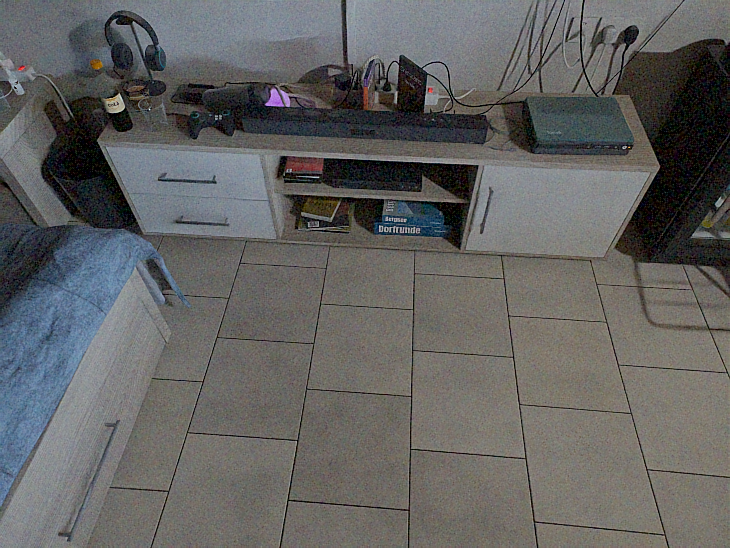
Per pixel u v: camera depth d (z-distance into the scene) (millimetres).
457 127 1640
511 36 1784
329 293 1925
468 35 1792
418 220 1922
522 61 1849
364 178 1813
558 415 1621
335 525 1422
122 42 1917
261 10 1782
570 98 1735
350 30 1792
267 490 1481
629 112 1788
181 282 1961
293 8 1768
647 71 1846
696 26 1720
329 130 1676
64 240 1303
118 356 1472
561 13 1715
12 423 1057
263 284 1953
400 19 1768
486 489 1481
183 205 1901
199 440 1574
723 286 1941
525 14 1725
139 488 1489
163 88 1875
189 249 2067
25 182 1911
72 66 2011
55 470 1225
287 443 1566
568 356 1754
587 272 1986
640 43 1773
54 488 1226
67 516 1289
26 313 1163
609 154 1632
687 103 1794
